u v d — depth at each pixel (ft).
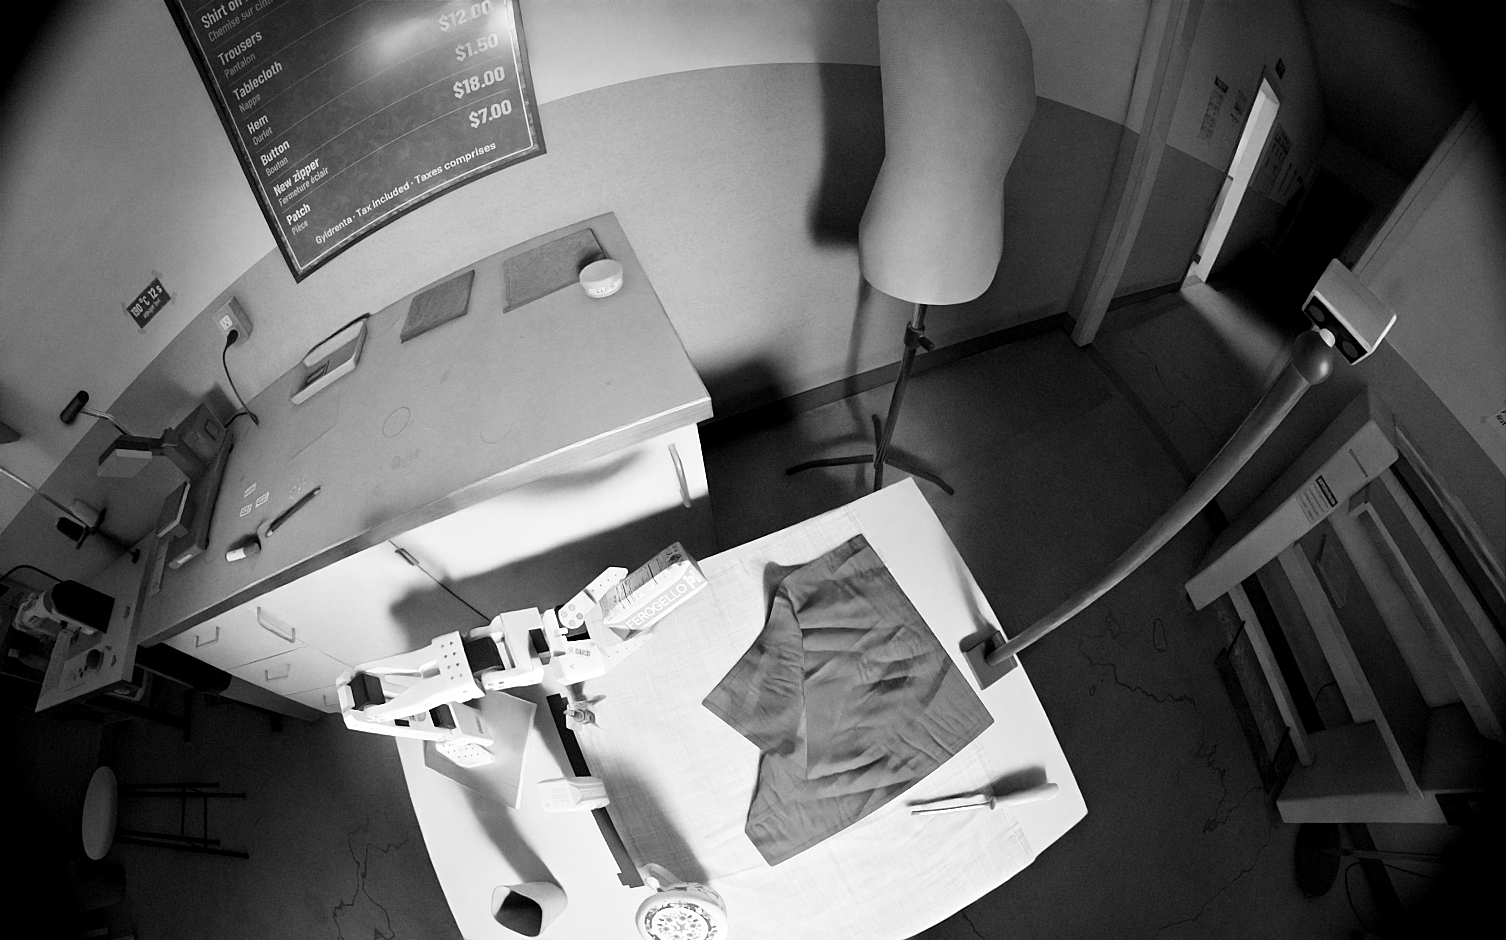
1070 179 4.129
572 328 2.269
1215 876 1.581
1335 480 1.562
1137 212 4.212
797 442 5.500
